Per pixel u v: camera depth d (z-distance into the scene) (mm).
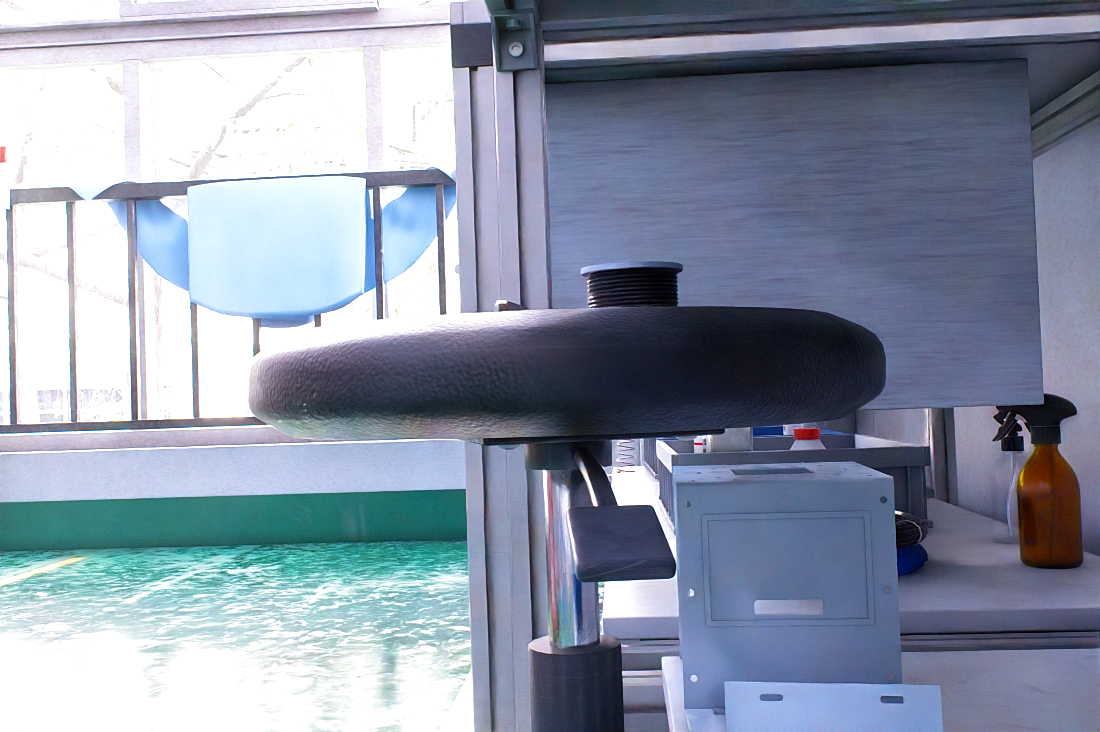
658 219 1021
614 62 987
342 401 440
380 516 3188
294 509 3205
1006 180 1001
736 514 698
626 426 427
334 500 3198
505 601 972
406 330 436
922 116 1007
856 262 1008
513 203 874
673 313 434
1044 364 1642
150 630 2051
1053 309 1600
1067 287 1548
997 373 997
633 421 424
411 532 3181
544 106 898
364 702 1519
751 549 697
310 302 3138
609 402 412
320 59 8698
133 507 3237
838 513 691
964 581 1120
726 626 698
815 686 545
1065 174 1541
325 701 1531
